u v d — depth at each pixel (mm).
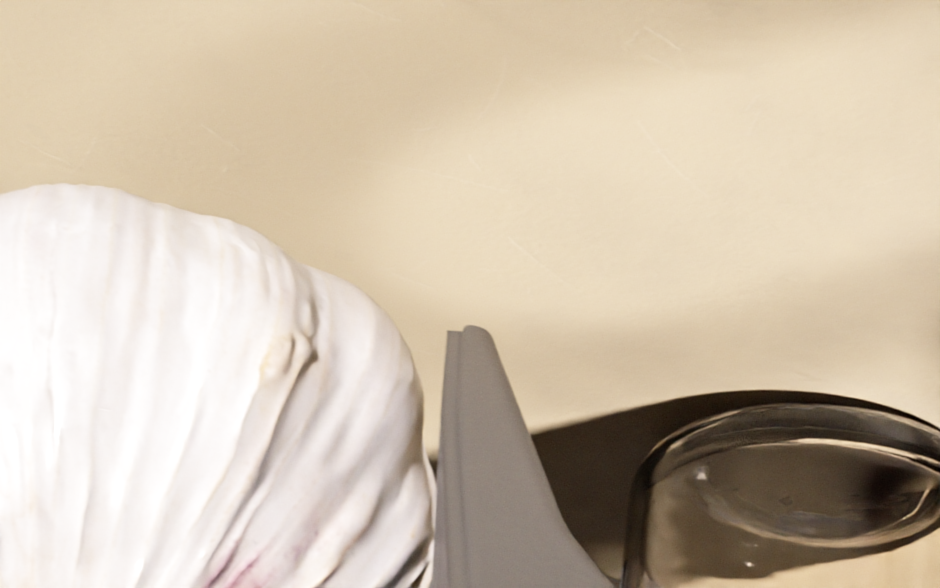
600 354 304
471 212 271
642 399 316
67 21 240
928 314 283
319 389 131
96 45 244
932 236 264
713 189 259
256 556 127
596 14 229
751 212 263
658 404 318
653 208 265
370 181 266
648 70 237
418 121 252
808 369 302
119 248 127
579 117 248
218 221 137
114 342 123
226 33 239
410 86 245
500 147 255
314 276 140
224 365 126
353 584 133
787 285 280
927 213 259
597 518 362
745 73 236
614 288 285
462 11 231
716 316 290
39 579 121
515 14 230
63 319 122
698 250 274
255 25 237
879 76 234
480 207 269
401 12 232
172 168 268
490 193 266
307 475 130
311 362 132
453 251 281
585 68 238
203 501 124
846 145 247
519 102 246
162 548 123
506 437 120
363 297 142
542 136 252
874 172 252
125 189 274
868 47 229
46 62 249
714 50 233
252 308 129
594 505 357
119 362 123
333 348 135
